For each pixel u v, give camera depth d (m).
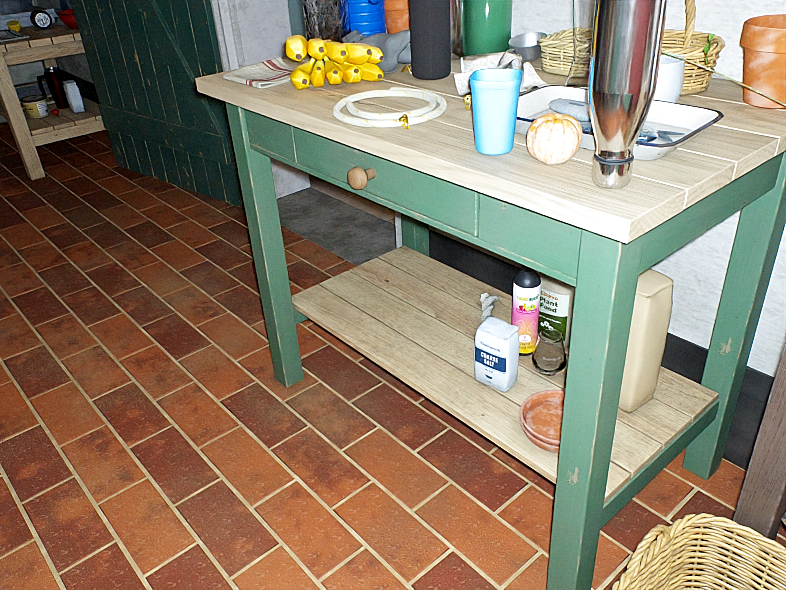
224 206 2.746
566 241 0.851
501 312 1.559
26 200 2.904
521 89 1.094
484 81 0.839
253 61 2.497
